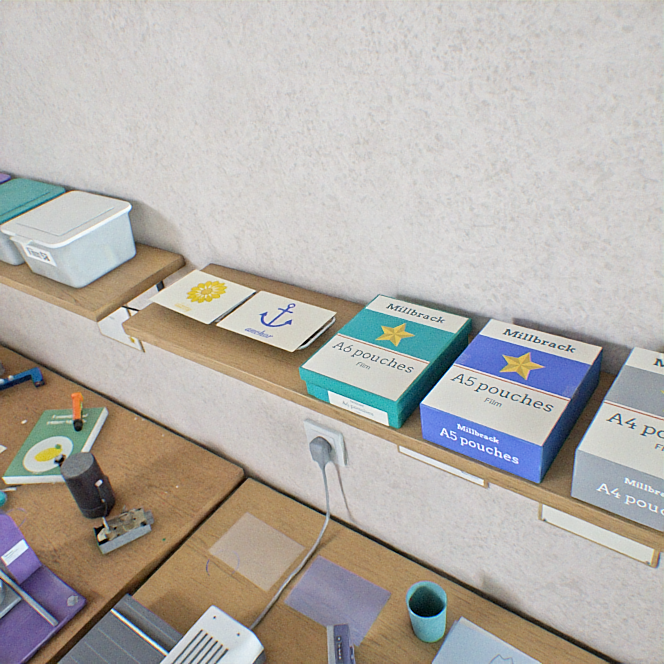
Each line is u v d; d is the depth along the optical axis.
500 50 0.626
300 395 0.797
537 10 0.587
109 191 1.189
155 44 0.907
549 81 0.614
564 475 0.639
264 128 0.869
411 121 0.727
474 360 0.720
